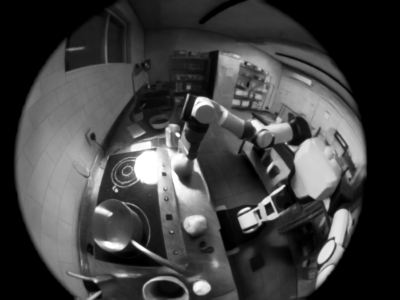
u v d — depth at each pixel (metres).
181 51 1.892
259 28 0.629
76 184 0.353
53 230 0.106
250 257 0.894
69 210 0.255
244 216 0.700
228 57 1.866
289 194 0.444
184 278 0.270
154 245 0.303
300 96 2.244
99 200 0.380
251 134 0.376
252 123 0.406
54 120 0.179
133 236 0.251
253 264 0.818
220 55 1.822
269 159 1.530
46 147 0.151
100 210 0.292
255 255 0.899
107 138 0.729
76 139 0.372
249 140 0.404
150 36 1.456
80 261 0.160
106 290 0.102
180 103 3.151
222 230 1.005
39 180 0.102
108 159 0.546
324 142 0.242
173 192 0.491
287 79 2.479
